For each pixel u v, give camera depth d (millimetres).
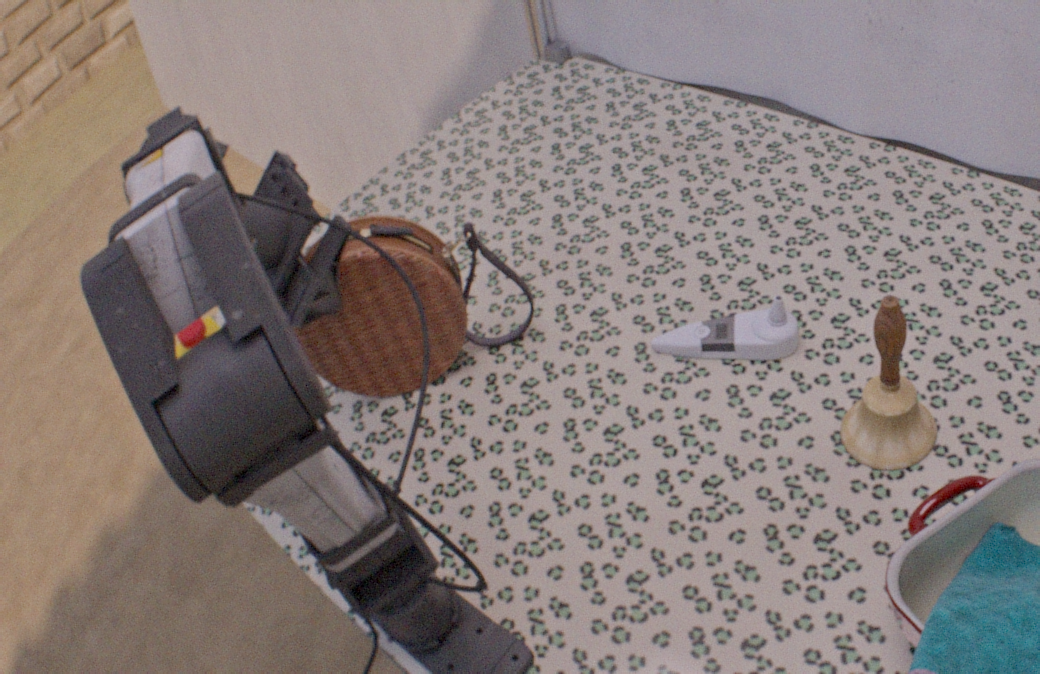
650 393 793
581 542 675
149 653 1210
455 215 976
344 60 1718
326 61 1768
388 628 577
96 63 3305
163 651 1224
